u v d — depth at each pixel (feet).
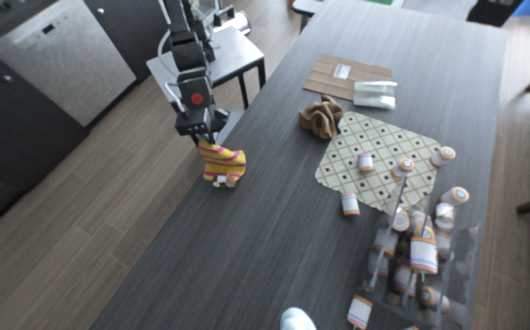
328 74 3.048
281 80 3.075
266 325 1.824
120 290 2.014
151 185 5.667
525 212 4.683
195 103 1.705
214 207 2.310
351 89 2.898
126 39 6.193
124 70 6.481
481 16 4.898
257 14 8.763
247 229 2.186
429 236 1.709
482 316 4.023
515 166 5.254
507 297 4.125
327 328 1.788
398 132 2.562
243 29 7.082
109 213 5.399
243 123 2.781
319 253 2.044
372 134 2.574
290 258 2.041
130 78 6.737
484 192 2.195
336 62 3.144
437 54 3.102
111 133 6.525
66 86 5.395
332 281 1.935
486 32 3.238
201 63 1.809
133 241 5.054
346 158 2.456
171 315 1.900
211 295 1.948
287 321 1.484
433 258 1.399
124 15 5.907
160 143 6.244
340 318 1.812
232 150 2.611
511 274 4.284
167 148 6.151
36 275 4.859
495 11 4.732
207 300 1.933
